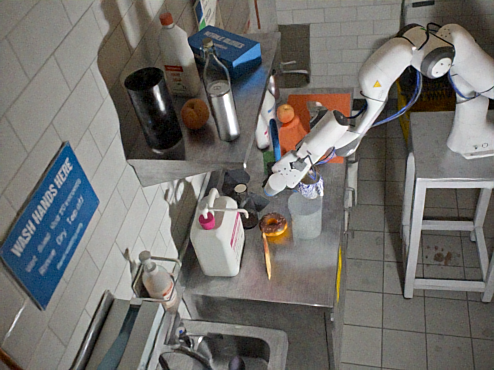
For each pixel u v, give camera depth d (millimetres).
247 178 2121
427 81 3105
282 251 1838
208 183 2009
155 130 1332
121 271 1393
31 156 1017
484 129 1986
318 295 1689
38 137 1036
